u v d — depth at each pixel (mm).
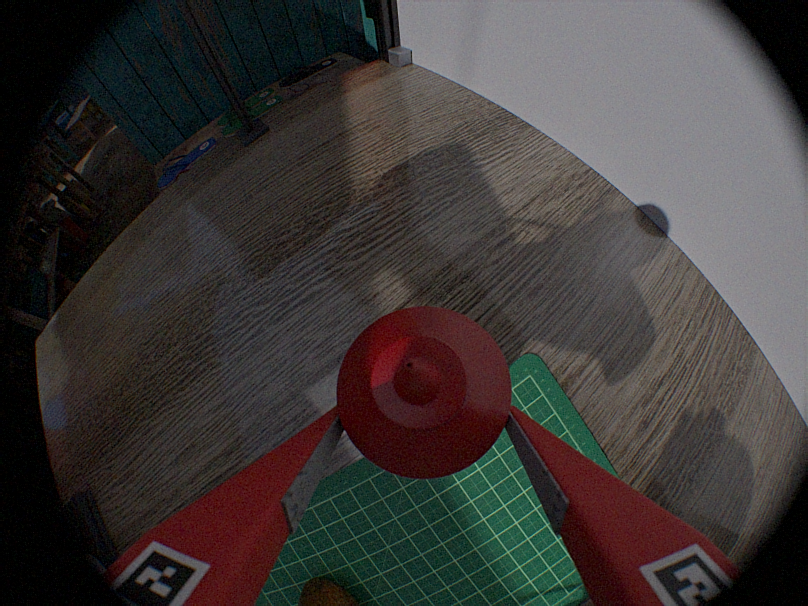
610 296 333
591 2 216
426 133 443
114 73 509
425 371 83
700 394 278
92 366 315
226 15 644
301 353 321
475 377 112
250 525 53
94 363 317
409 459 107
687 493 234
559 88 353
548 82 360
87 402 292
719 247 291
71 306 360
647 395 286
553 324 324
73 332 339
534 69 360
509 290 341
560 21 267
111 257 393
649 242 361
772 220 201
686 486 238
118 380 308
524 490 258
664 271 343
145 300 355
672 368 295
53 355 322
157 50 569
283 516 65
